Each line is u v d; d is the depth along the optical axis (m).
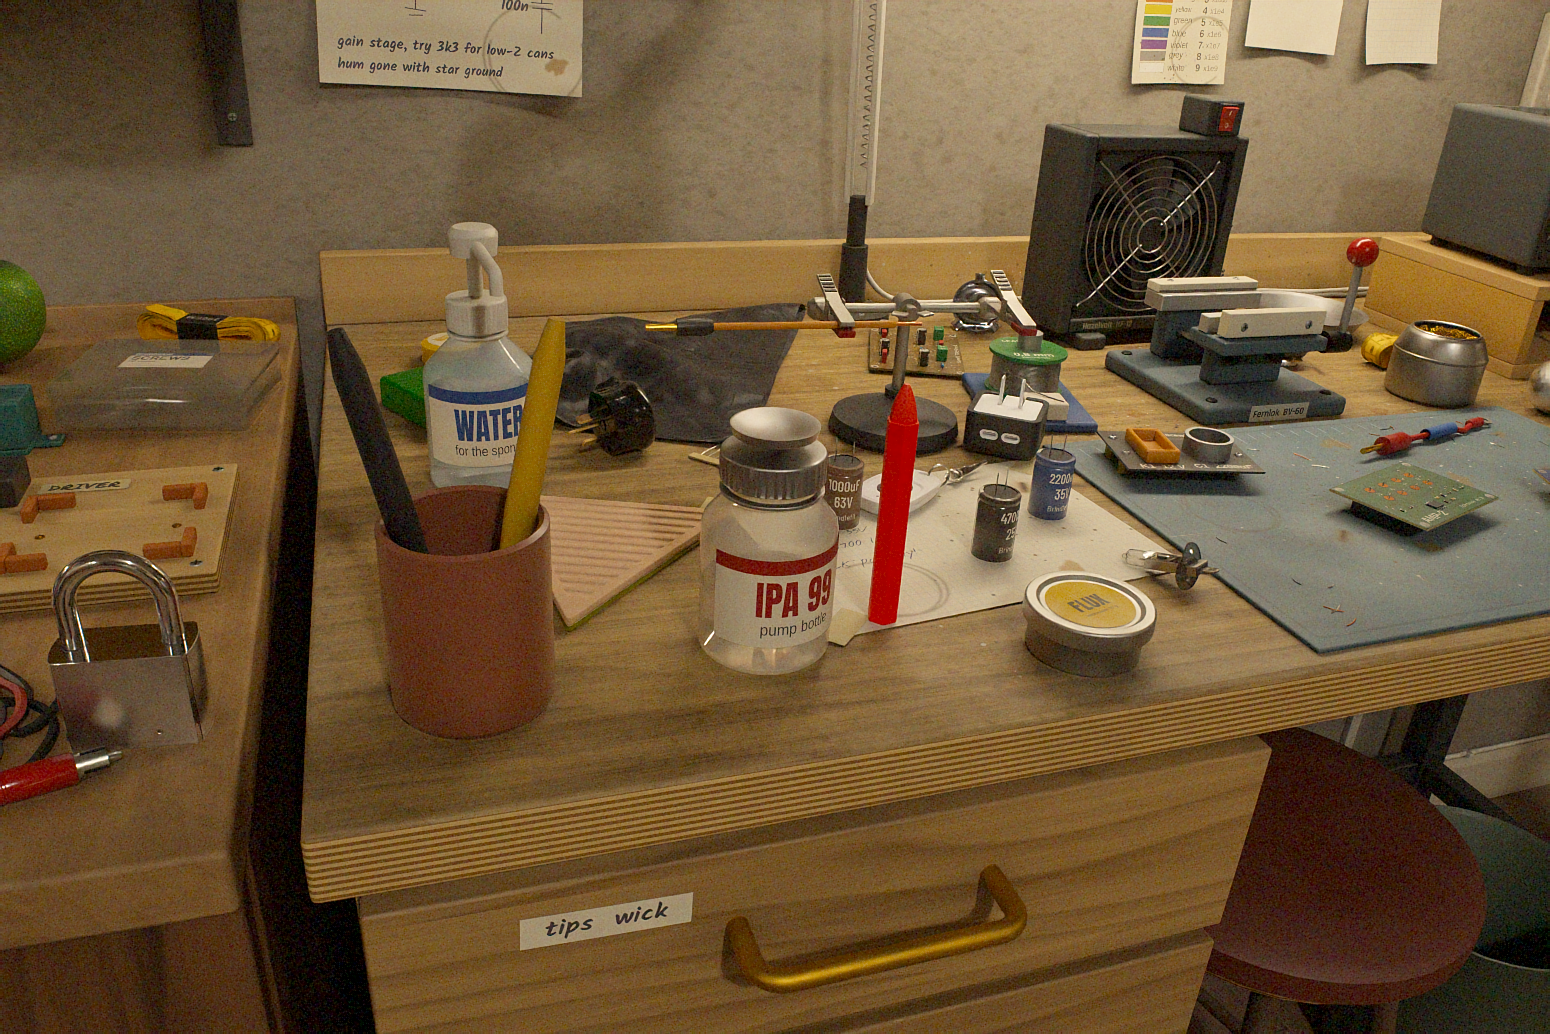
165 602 0.413
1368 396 0.880
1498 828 1.271
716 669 0.497
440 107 0.876
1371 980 0.768
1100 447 0.744
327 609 0.522
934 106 1.000
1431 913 0.816
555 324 0.415
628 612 0.535
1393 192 1.196
